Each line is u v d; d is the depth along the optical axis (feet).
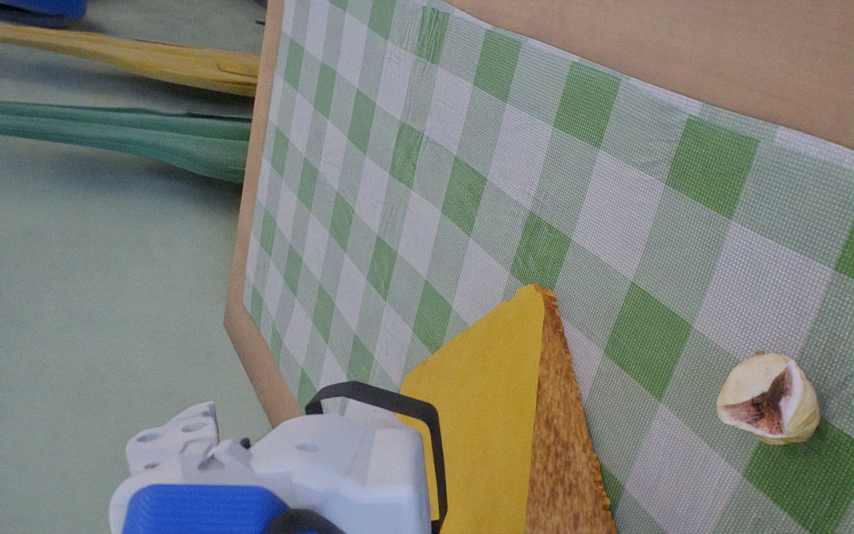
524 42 1.335
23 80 5.286
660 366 1.053
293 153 2.293
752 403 0.878
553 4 1.278
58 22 6.813
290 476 0.570
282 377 2.371
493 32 1.403
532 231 1.297
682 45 1.044
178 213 3.844
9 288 2.874
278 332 2.343
